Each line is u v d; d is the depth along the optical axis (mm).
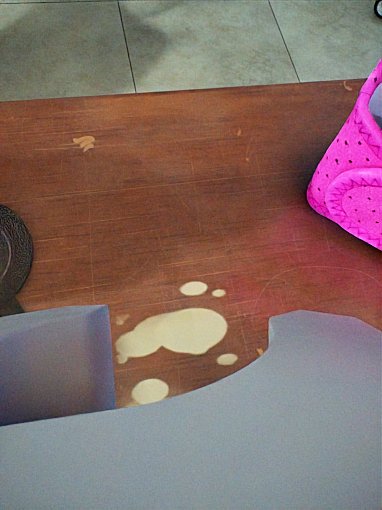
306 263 288
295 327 84
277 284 279
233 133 324
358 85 359
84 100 320
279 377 57
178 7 1670
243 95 340
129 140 311
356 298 282
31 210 280
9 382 79
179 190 299
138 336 255
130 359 250
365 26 1753
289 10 1738
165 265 275
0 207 278
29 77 1451
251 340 262
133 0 1657
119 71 1507
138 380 246
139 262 274
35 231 274
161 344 255
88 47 1535
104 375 119
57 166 295
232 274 278
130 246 278
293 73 1600
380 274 291
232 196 302
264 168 315
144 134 314
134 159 305
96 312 112
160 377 248
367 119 224
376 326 276
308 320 95
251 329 265
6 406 78
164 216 289
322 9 1764
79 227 279
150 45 1573
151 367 249
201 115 327
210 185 303
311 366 60
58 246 272
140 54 1550
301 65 1622
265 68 1594
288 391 53
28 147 299
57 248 272
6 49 1488
